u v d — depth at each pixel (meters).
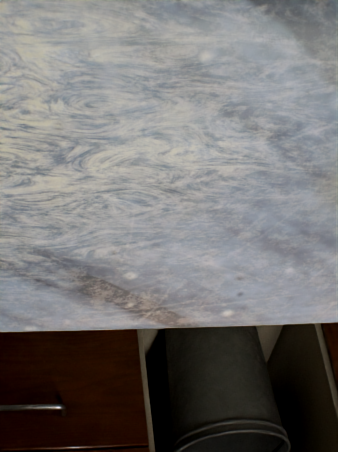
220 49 0.315
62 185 0.366
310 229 0.412
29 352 1.699
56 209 0.378
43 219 0.382
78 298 0.437
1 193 0.365
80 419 1.616
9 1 0.286
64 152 0.349
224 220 0.399
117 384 1.678
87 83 0.321
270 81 0.331
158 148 0.354
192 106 0.337
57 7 0.290
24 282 0.420
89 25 0.298
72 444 1.579
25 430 1.584
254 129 0.352
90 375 1.684
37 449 1.564
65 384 1.662
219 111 0.341
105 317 0.455
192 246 0.412
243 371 1.832
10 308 0.437
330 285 0.456
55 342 1.724
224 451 1.959
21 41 0.300
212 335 1.888
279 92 0.336
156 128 0.344
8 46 0.301
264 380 1.857
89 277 0.423
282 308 0.469
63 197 0.372
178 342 1.923
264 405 1.794
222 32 0.308
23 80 0.315
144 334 2.047
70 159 0.353
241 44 0.314
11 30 0.296
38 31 0.298
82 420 1.615
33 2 0.287
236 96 0.335
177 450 1.760
